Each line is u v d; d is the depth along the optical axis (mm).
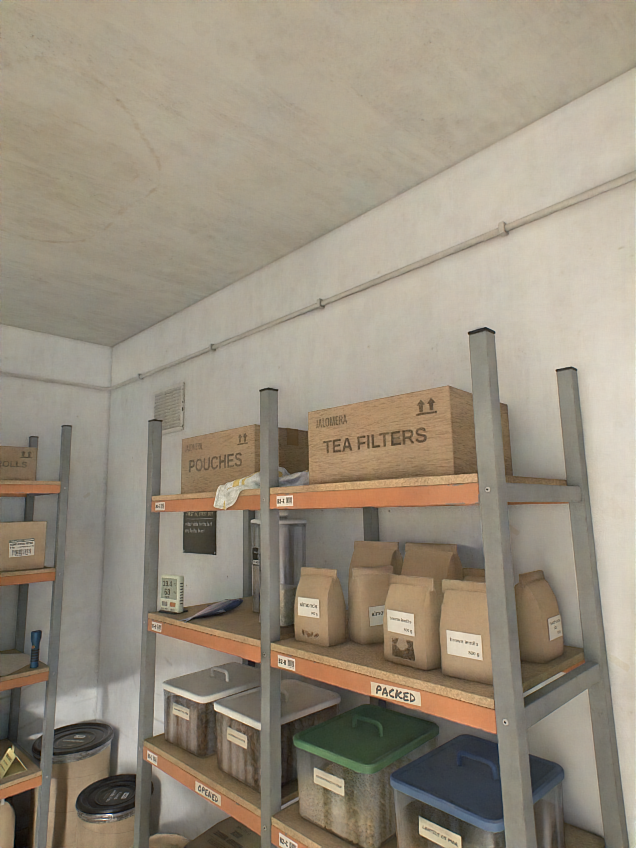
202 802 2193
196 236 1988
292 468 1614
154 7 1101
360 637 1280
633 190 1251
